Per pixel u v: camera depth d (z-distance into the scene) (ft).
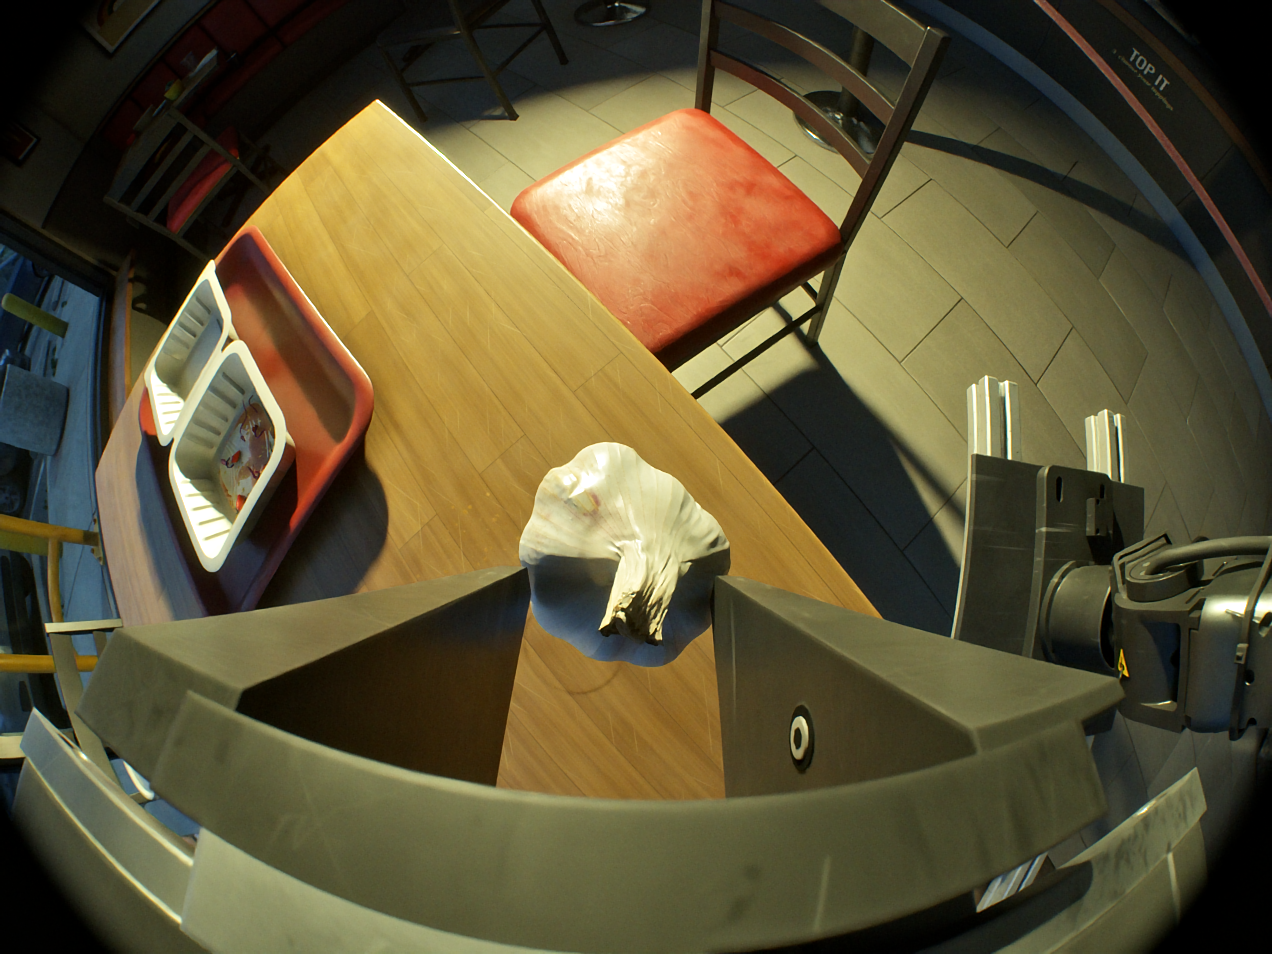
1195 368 2.711
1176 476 2.658
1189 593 0.296
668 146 2.223
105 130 2.865
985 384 0.845
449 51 5.011
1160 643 0.322
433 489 1.084
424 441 1.108
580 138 4.184
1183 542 2.525
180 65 3.297
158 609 1.206
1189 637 0.261
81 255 2.811
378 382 1.160
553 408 1.072
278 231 1.384
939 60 0.971
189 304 1.256
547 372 1.089
